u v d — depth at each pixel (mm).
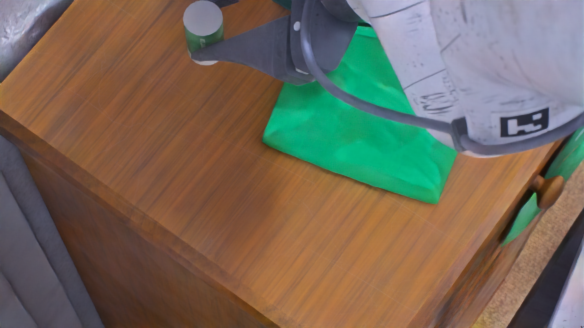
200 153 946
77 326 1506
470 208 934
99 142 949
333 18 835
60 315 1428
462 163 945
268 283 914
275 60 858
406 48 686
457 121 632
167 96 961
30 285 1289
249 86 964
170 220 929
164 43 975
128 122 954
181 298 1128
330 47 841
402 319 907
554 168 1112
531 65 466
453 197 937
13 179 1139
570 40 426
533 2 441
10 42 982
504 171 943
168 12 984
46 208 1247
